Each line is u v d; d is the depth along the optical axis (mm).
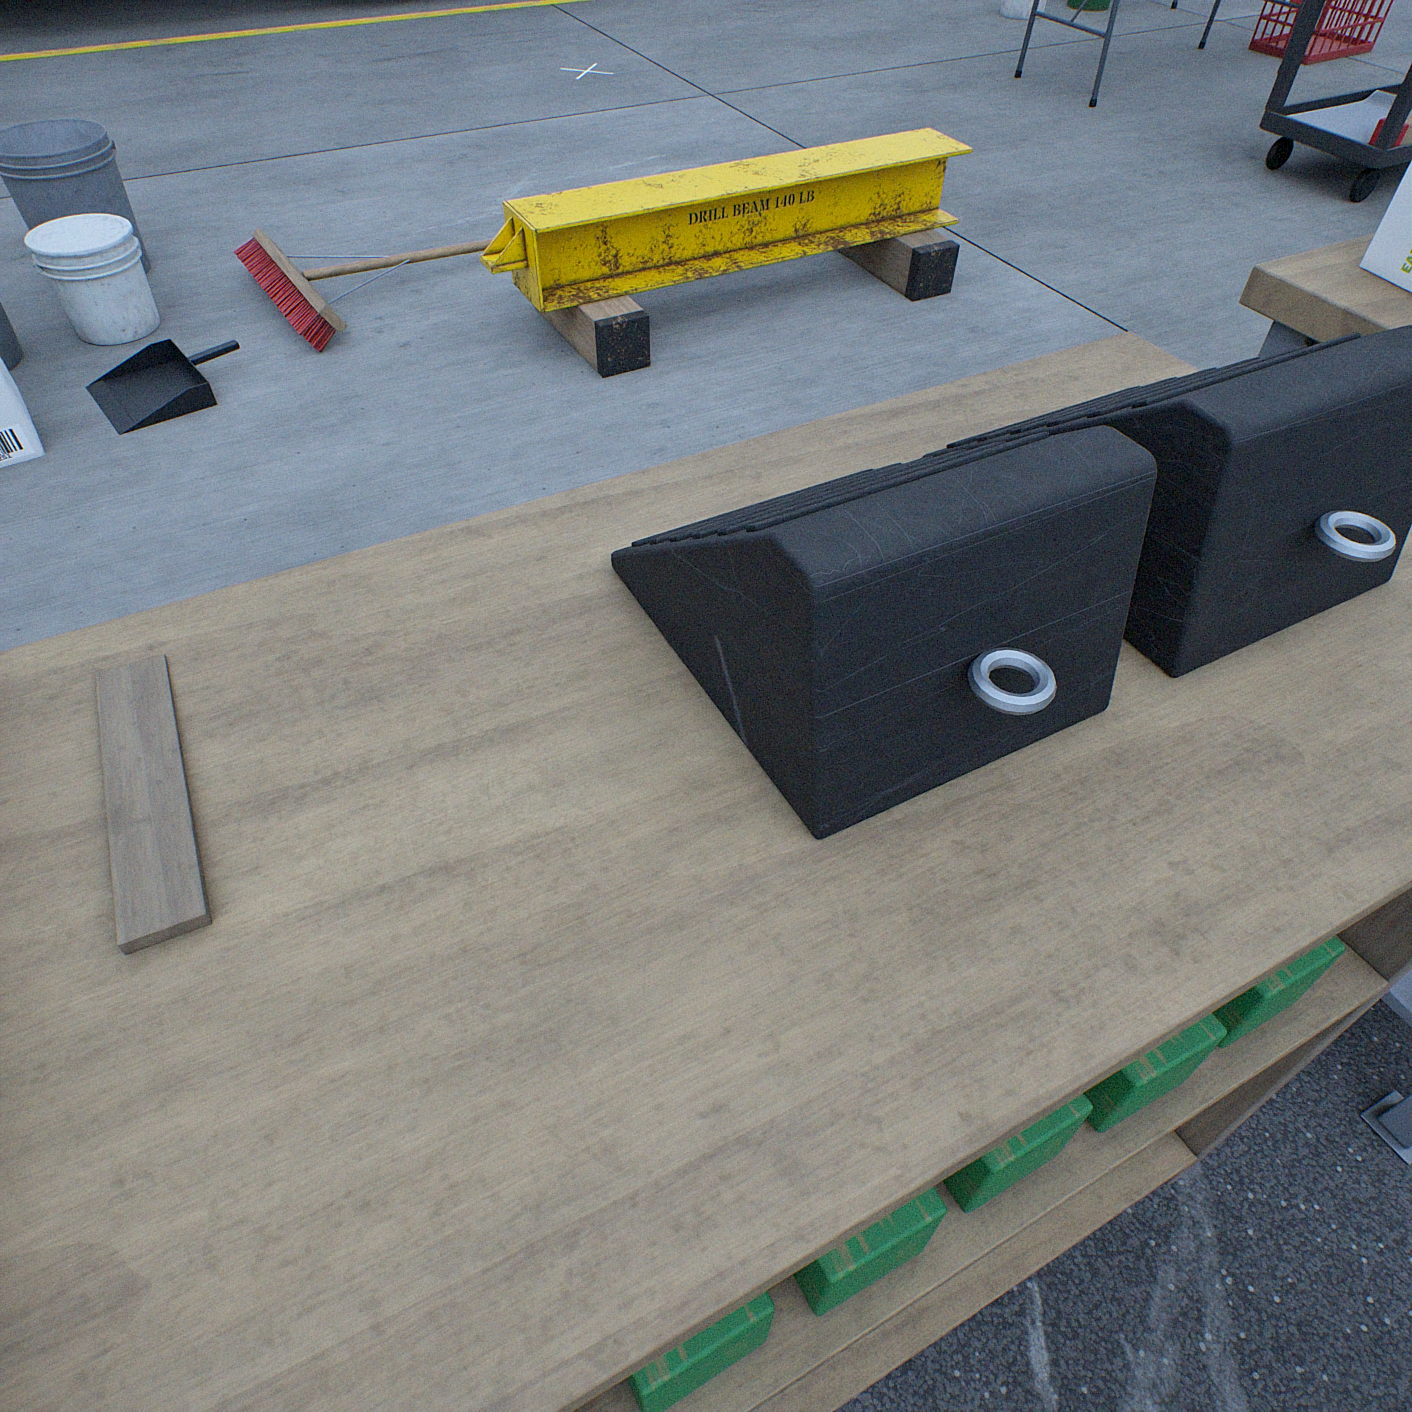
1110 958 452
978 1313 1103
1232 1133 1244
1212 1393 1055
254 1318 349
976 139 3870
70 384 2472
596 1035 423
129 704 548
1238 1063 770
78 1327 347
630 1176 384
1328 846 498
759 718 503
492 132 3841
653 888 474
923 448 746
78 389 2456
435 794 512
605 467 2253
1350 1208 1185
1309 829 505
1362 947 833
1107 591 501
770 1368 627
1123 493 468
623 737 541
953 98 4236
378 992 435
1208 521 518
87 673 569
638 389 2497
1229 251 3153
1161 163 3712
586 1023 427
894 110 4109
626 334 2482
